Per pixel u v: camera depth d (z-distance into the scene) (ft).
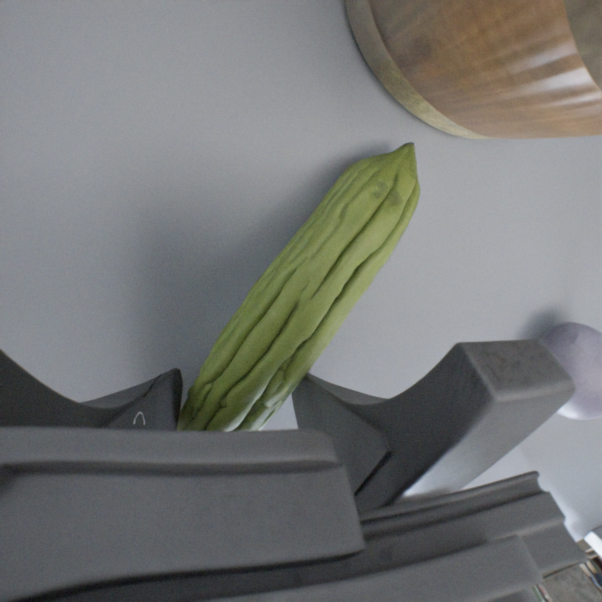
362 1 0.274
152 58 0.297
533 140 0.450
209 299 0.442
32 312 0.379
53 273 0.367
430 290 0.528
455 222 0.483
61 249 0.357
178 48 0.299
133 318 0.424
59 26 0.268
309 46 0.329
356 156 0.404
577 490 1.313
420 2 0.216
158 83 0.309
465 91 0.261
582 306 0.669
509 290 0.577
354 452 0.254
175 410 0.407
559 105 0.209
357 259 0.343
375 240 0.342
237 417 0.384
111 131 0.318
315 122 0.373
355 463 0.252
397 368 0.586
